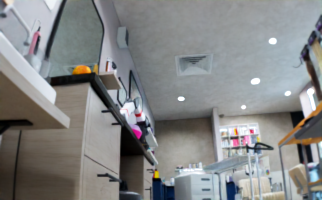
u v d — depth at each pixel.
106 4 2.401
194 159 5.548
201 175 3.218
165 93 4.748
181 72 4.090
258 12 2.793
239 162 2.536
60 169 0.635
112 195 0.886
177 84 4.439
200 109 5.496
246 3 2.667
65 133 0.682
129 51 3.505
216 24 3.023
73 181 0.618
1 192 0.612
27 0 1.003
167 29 3.107
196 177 3.157
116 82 2.222
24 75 0.421
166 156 5.643
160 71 4.029
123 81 3.045
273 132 5.617
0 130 0.509
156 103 5.149
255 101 5.186
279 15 2.811
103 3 2.296
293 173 3.423
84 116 0.700
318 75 3.971
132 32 3.137
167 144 5.767
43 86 0.492
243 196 3.428
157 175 3.414
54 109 0.501
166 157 5.633
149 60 3.736
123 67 3.083
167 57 3.677
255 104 5.332
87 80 0.744
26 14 1.009
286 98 5.085
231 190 4.577
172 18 2.923
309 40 1.230
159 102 5.108
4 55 0.356
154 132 5.861
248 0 2.621
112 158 0.938
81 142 0.665
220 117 5.835
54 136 0.681
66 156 0.651
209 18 2.924
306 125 1.006
